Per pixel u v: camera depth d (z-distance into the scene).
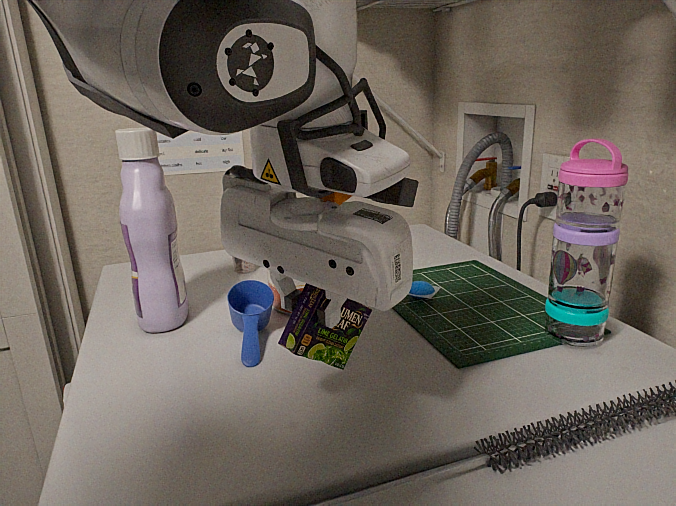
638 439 0.462
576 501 0.397
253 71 0.311
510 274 0.854
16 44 0.917
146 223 0.641
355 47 0.387
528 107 0.957
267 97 0.323
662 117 0.711
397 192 0.468
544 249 0.974
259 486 0.423
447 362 0.597
